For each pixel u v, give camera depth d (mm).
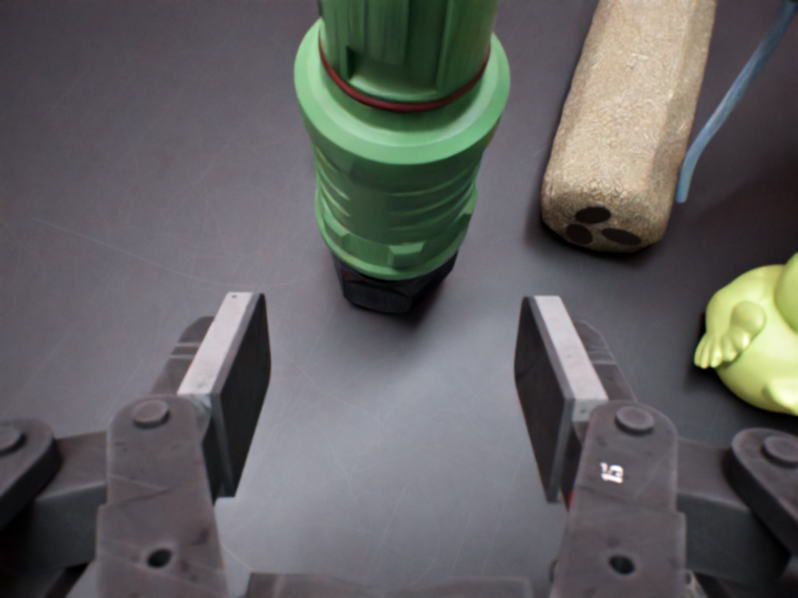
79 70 348
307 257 313
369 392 290
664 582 61
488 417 288
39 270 306
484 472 279
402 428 285
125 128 335
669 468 82
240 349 111
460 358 297
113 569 62
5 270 306
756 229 325
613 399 104
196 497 71
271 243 315
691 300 310
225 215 319
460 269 313
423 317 304
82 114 338
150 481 80
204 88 346
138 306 301
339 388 291
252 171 329
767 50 209
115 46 354
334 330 300
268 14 365
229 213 320
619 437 88
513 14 370
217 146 333
